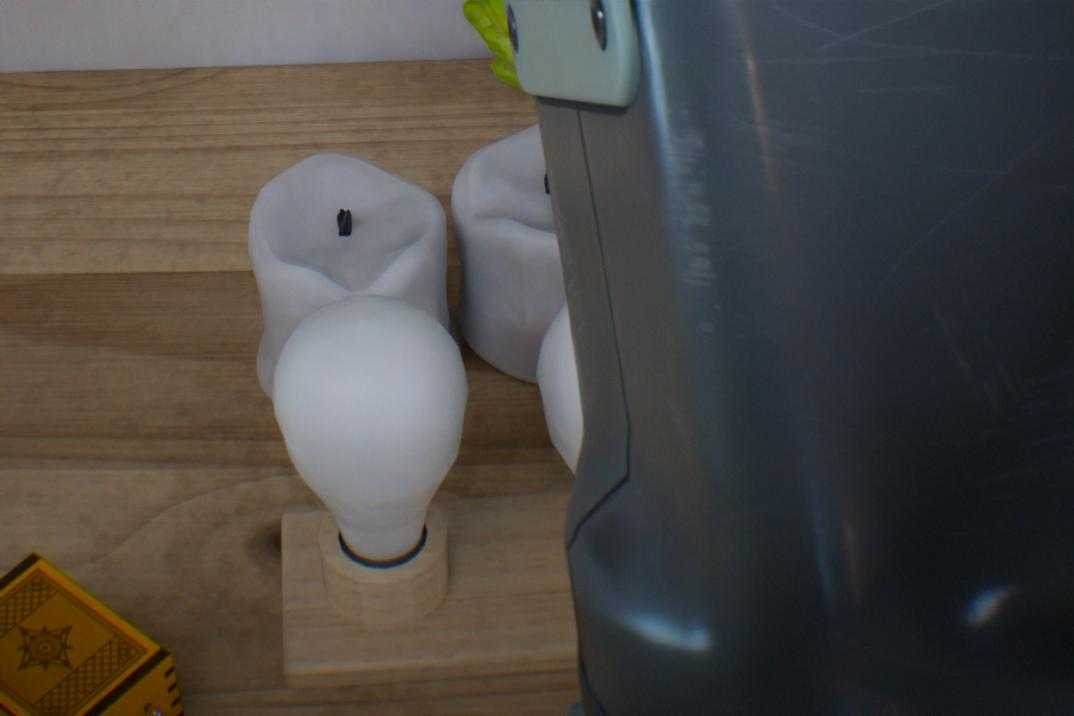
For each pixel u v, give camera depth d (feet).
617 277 0.504
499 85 2.967
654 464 0.488
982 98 0.403
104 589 2.260
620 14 0.435
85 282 2.680
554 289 2.382
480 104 2.934
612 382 0.539
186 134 2.919
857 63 0.403
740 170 0.413
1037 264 0.402
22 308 2.645
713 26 0.414
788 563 0.412
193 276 2.678
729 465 0.425
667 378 0.457
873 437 0.402
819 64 0.404
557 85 0.529
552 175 0.590
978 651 0.395
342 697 2.122
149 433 2.454
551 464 2.376
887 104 0.402
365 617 2.139
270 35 3.027
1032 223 0.403
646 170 0.445
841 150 0.403
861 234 0.403
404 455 1.954
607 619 0.482
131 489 2.382
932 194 0.402
